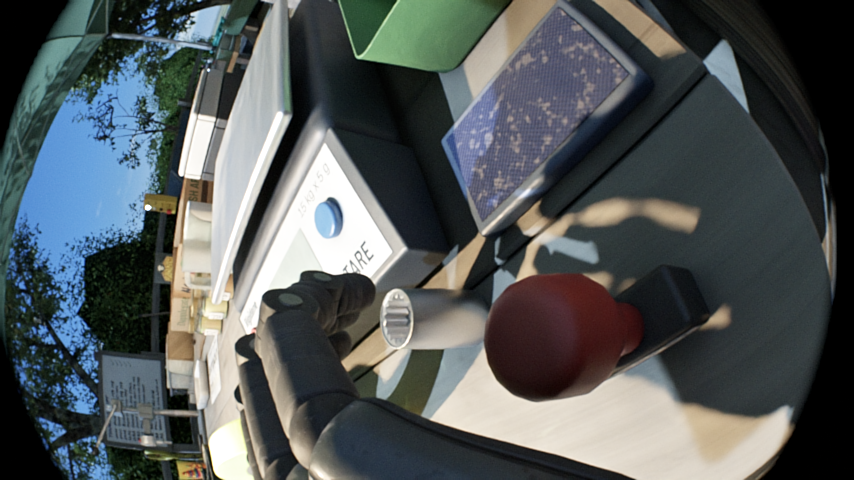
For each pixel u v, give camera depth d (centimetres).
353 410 5.7
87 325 378.8
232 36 231.6
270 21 31.5
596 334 7.8
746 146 10.3
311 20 30.0
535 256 18.4
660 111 13.6
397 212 20.9
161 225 409.7
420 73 28.1
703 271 11.7
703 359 11.2
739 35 50.9
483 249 21.3
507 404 18.6
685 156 12.6
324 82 24.9
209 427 110.1
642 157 14.2
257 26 239.9
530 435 17.1
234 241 29.9
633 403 13.3
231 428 18.5
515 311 8.6
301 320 8.3
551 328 7.8
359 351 31.0
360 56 21.2
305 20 30.3
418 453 5.1
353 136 22.8
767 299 9.3
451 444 5.3
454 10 20.0
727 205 11.1
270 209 28.7
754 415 8.7
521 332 8.4
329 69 26.0
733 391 9.9
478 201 20.1
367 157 22.3
